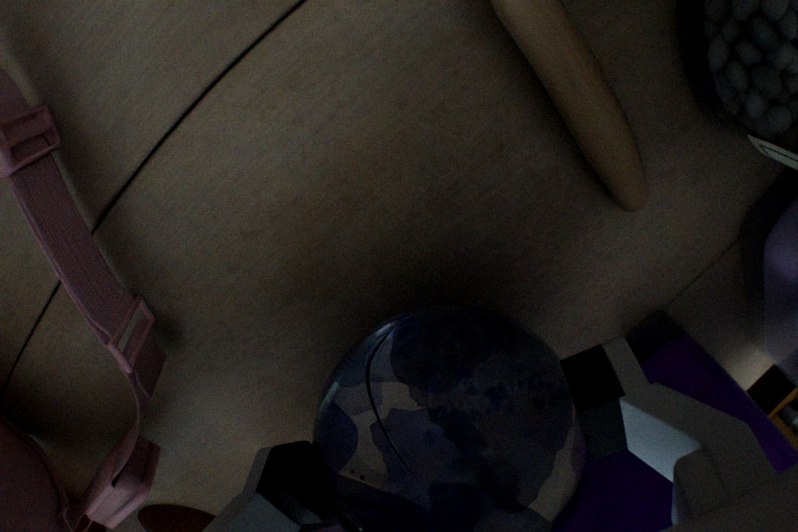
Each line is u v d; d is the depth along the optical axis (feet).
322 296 0.415
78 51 0.259
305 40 0.296
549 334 0.493
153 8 0.258
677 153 0.392
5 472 0.349
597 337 0.513
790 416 5.228
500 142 0.362
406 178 0.367
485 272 0.430
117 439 0.485
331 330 0.438
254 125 0.324
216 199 0.349
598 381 0.228
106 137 0.302
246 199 0.354
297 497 0.292
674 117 0.369
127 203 0.335
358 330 0.443
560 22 0.249
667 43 0.326
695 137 0.385
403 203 0.379
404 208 0.381
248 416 0.487
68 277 0.285
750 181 0.429
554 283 0.453
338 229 0.382
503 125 0.354
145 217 0.345
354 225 0.383
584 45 0.265
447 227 0.398
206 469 0.535
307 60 0.304
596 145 0.322
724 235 0.467
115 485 0.356
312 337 0.439
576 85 0.282
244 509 0.279
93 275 0.321
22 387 0.419
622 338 0.243
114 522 0.394
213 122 0.316
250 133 0.326
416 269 0.416
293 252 0.387
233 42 0.287
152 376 0.373
